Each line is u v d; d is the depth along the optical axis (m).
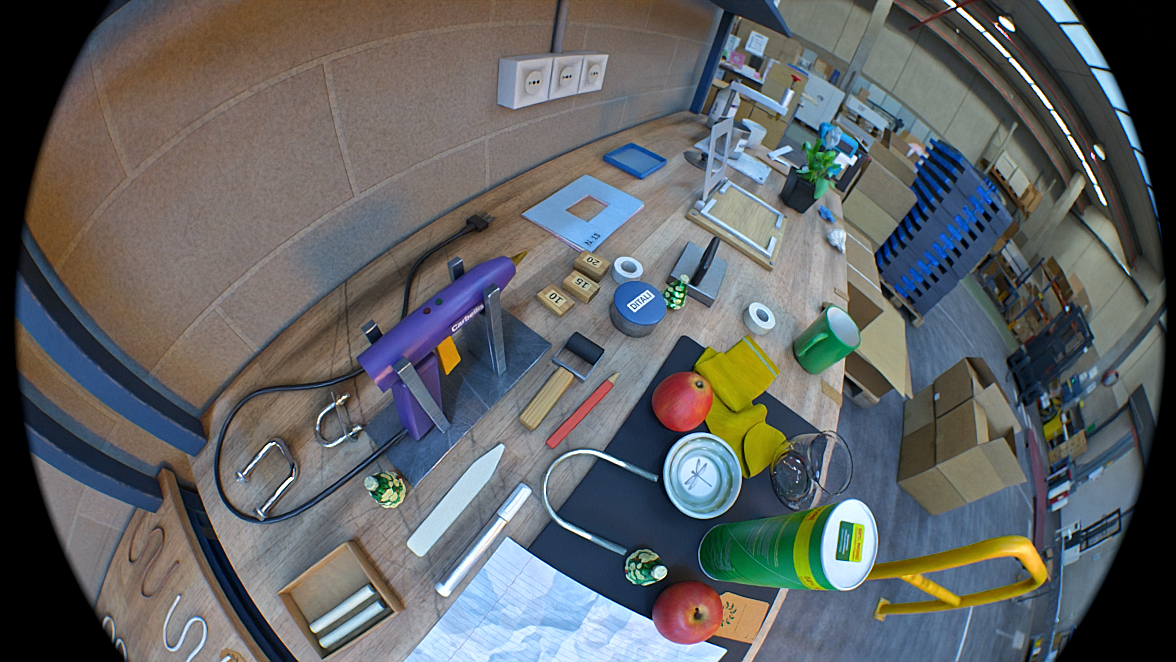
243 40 0.105
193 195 0.147
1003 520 0.990
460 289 0.249
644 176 0.679
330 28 0.179
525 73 0.418
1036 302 3.036
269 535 0.187
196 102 0.099
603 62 0.540
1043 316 2.892
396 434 0.287
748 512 0.311
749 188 0.792
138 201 0.081
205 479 0.180
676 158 0.799
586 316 0.439
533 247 0.497
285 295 0.327
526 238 0.507
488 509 0.280
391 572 0.217
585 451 0.325
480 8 0.307
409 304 0.398
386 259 0.434
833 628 0.772
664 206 0.636
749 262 0.584
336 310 0.368
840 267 0.672
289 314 0.346
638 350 0.422
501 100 0.456
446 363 0.285
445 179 0.487
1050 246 3.211
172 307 0.162
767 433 0.368
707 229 0.613
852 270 1.311
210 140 0.138
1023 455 1.523
